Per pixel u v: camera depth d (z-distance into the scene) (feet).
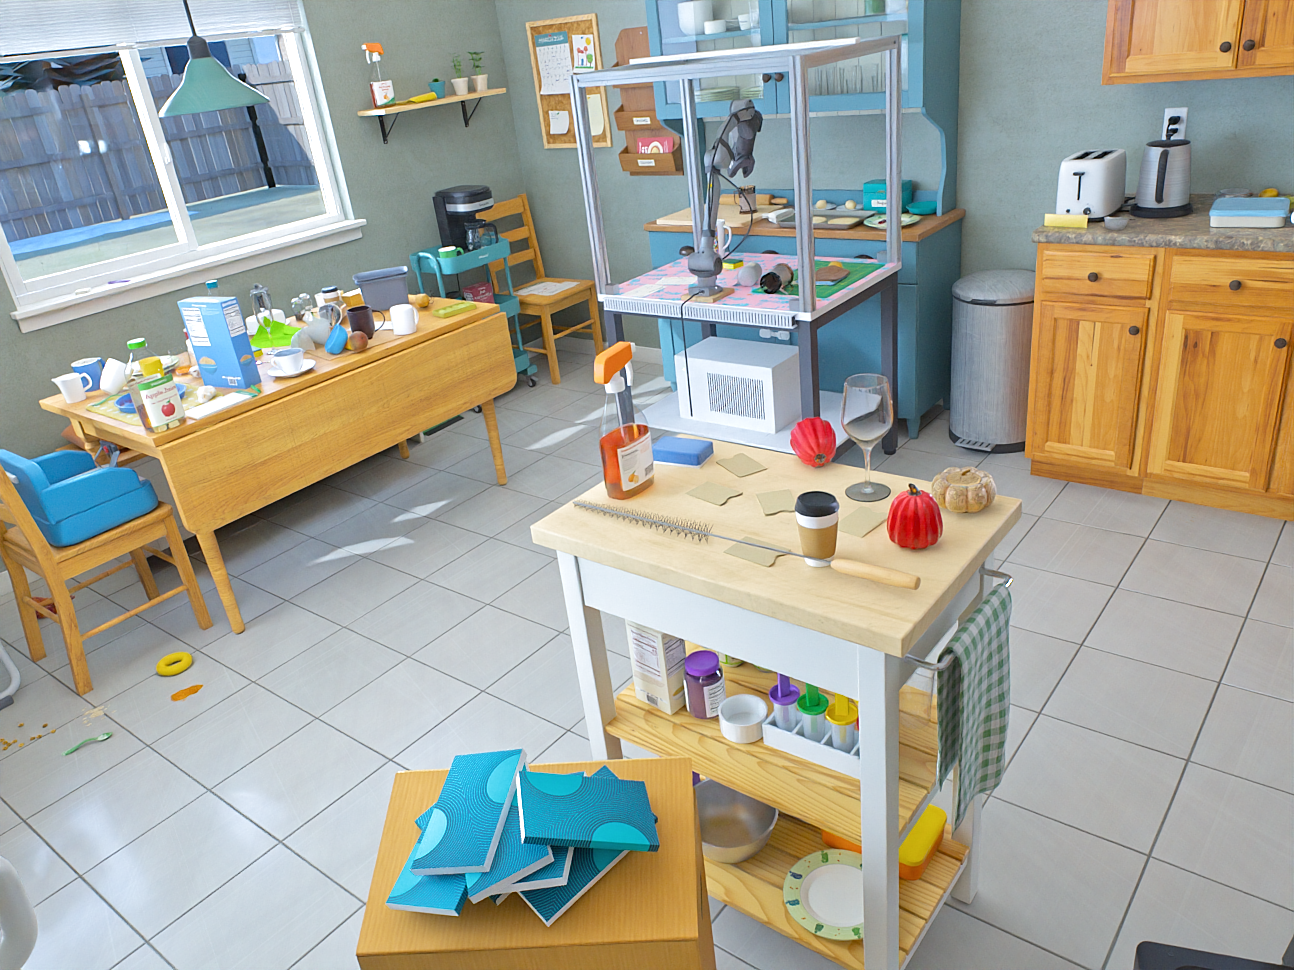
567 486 13.080
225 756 8.757
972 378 12.222
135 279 12.612
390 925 4.751
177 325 13.174
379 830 7.709
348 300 13.149
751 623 4.934
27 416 11.958
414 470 14.171
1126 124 11.255
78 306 12.133
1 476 8.942
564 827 4.625
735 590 4.785
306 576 11.639
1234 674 8.208
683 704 6.223
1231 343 9.657
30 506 9.581
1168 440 10.392
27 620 10.433
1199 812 6.941
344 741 8.756
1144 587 9.482
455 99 15.216
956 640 4.658
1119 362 10.395
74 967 6.843
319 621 10.674
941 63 11.691
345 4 14.183
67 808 8.368
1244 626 8.767
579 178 16.677
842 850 6.243
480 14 16.078
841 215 13.185
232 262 13.562
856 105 12.028
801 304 10.310
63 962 6.893
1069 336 10.610
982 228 12.767
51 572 9.440
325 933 6.860
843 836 5.164
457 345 11.824
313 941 6.809
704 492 5.743
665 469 6.116
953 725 5.091
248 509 10.073
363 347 11.037
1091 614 9.188
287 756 8.658
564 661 9.477
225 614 11.044
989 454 12.508
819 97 12.282
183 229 13.250
